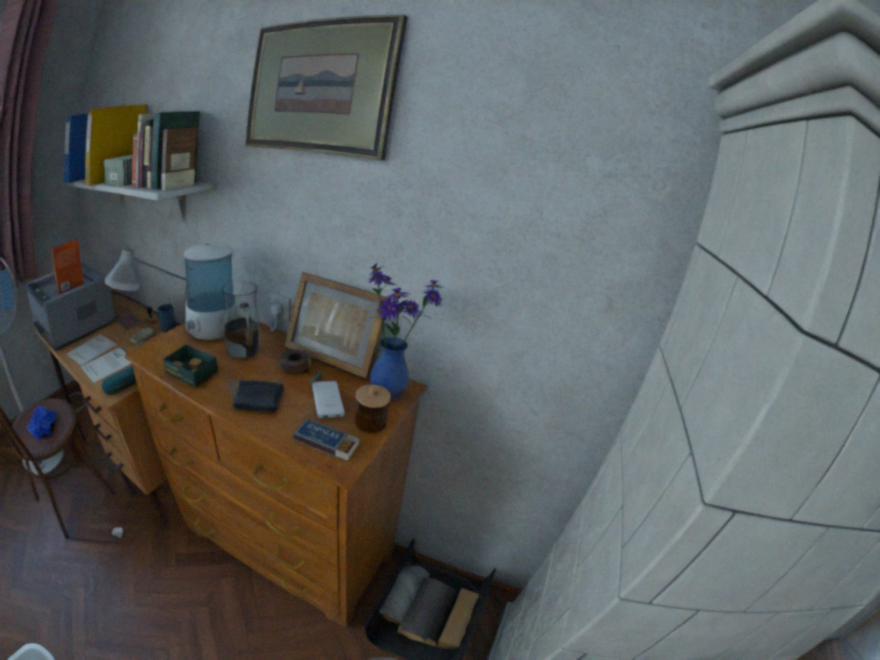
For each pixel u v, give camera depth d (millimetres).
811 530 322
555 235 920
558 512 1216
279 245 1222
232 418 901
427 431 1277
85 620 784
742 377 387
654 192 796
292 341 1224
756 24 513
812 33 180
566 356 1019
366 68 900
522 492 1236
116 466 1192
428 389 1213
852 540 288
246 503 1046
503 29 771
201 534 1397
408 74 891
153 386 1020
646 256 856
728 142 549
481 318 1068
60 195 1544
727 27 558
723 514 372
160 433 1126
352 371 1160
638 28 657
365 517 1024
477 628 1280
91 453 1564
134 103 1261
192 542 1364
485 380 1132
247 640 1048
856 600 294
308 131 1022
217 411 910
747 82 397
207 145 1189
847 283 236
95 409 1069
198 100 1136
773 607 382
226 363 1096
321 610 1221
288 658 1030
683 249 815
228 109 1107
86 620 787
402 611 1196
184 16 1023
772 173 374
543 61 773
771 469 329
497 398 1139
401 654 1111
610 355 974
